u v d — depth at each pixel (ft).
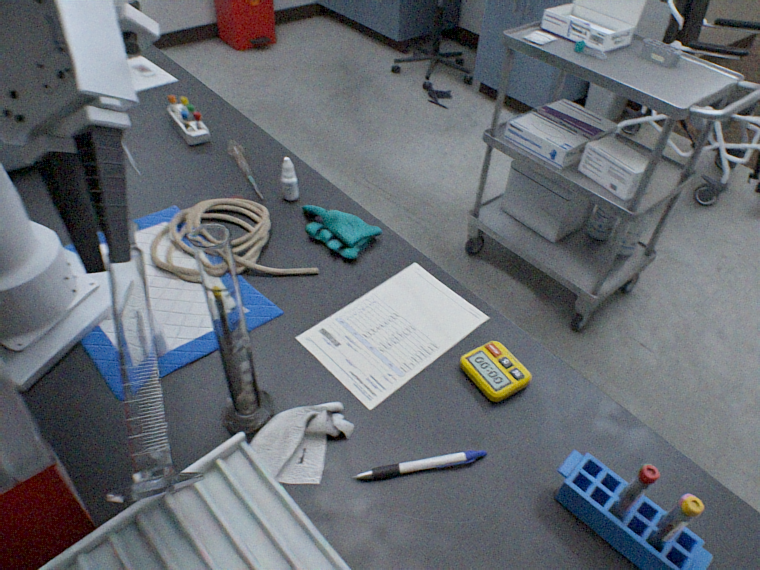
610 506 1.652
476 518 1.717
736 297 7.009
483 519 1.716
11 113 1.242
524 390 2.089
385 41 12.637
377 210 7.914
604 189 5.419
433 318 2.329
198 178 2.995
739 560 1.663
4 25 1.217
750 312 6.818
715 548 1.685
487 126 10.033
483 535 1.680
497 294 6.766
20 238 1.924
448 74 11.653
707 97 4.527
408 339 2.233
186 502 1.369
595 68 4.928
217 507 1.353
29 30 1.187
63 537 1.495
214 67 11.164
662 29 9.500
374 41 12.784
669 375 5.997
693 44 7.358
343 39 12.753
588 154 5.481
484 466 1.848
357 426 1.927
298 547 1.309
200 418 1.913
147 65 4.014
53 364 2.019
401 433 1.918
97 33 1.219
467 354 2.128
